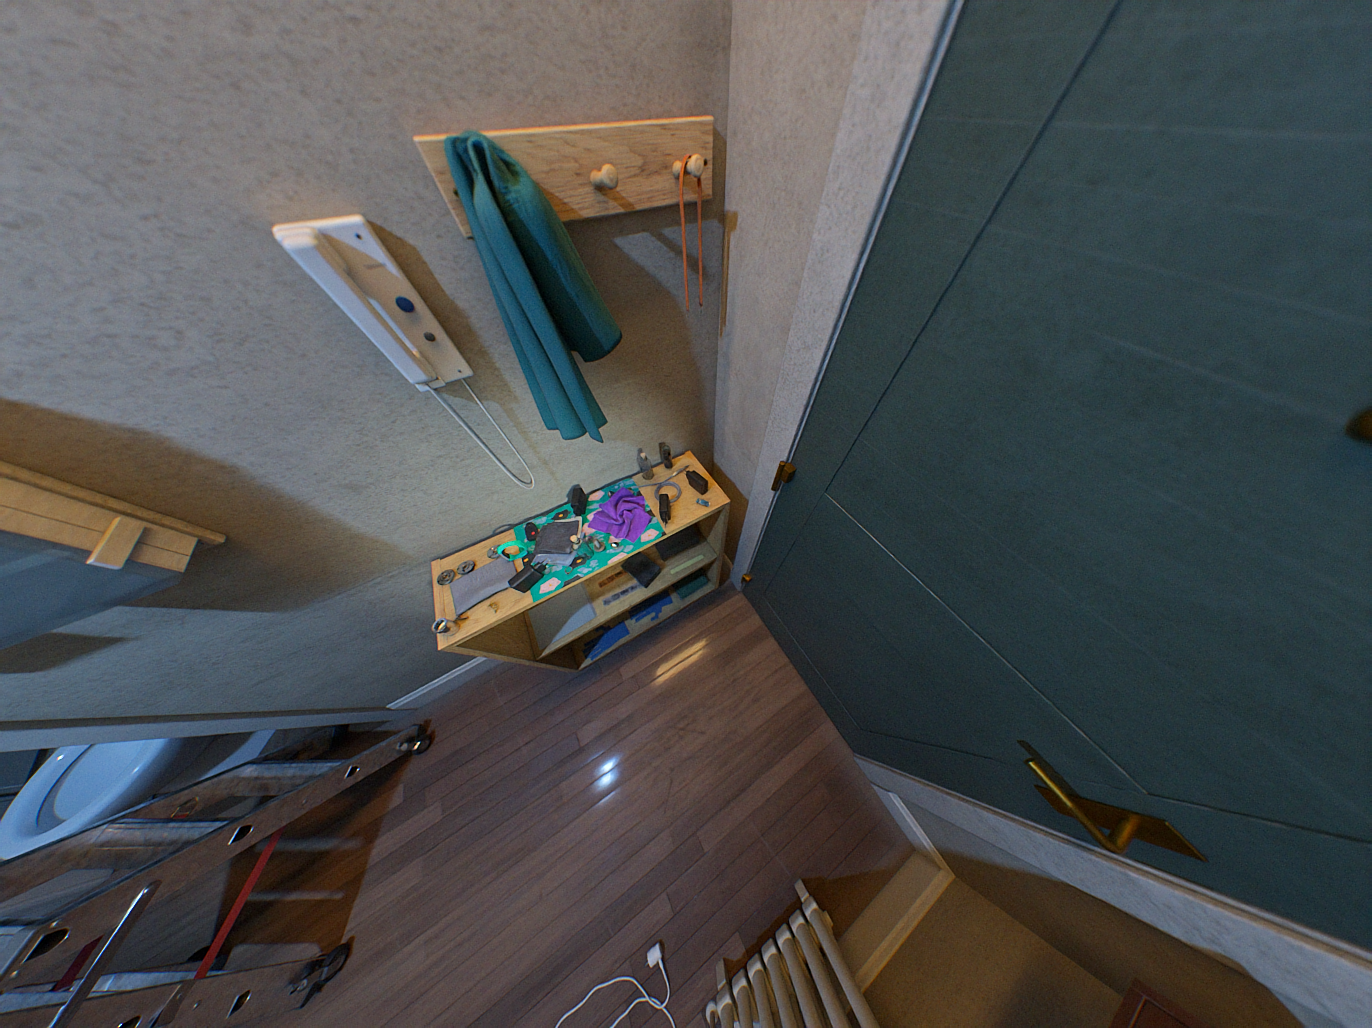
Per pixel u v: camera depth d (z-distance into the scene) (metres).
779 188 0.452
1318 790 0.271
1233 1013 0.413
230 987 0.769
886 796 1.118
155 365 0.369
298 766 1.044
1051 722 0.456
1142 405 0.262
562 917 1.027
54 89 0.249
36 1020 0.546
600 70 0.380
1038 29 0.225
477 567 0.782
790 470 0.725
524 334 0.473
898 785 0.990
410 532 0.717
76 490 0.402
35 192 0.272
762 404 0.730
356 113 0.320
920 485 0.474
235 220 0.329
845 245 0.395
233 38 0.268
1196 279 0.218
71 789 1.005
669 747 1.284
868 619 0.754
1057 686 0.429
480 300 0.480
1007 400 0.338
